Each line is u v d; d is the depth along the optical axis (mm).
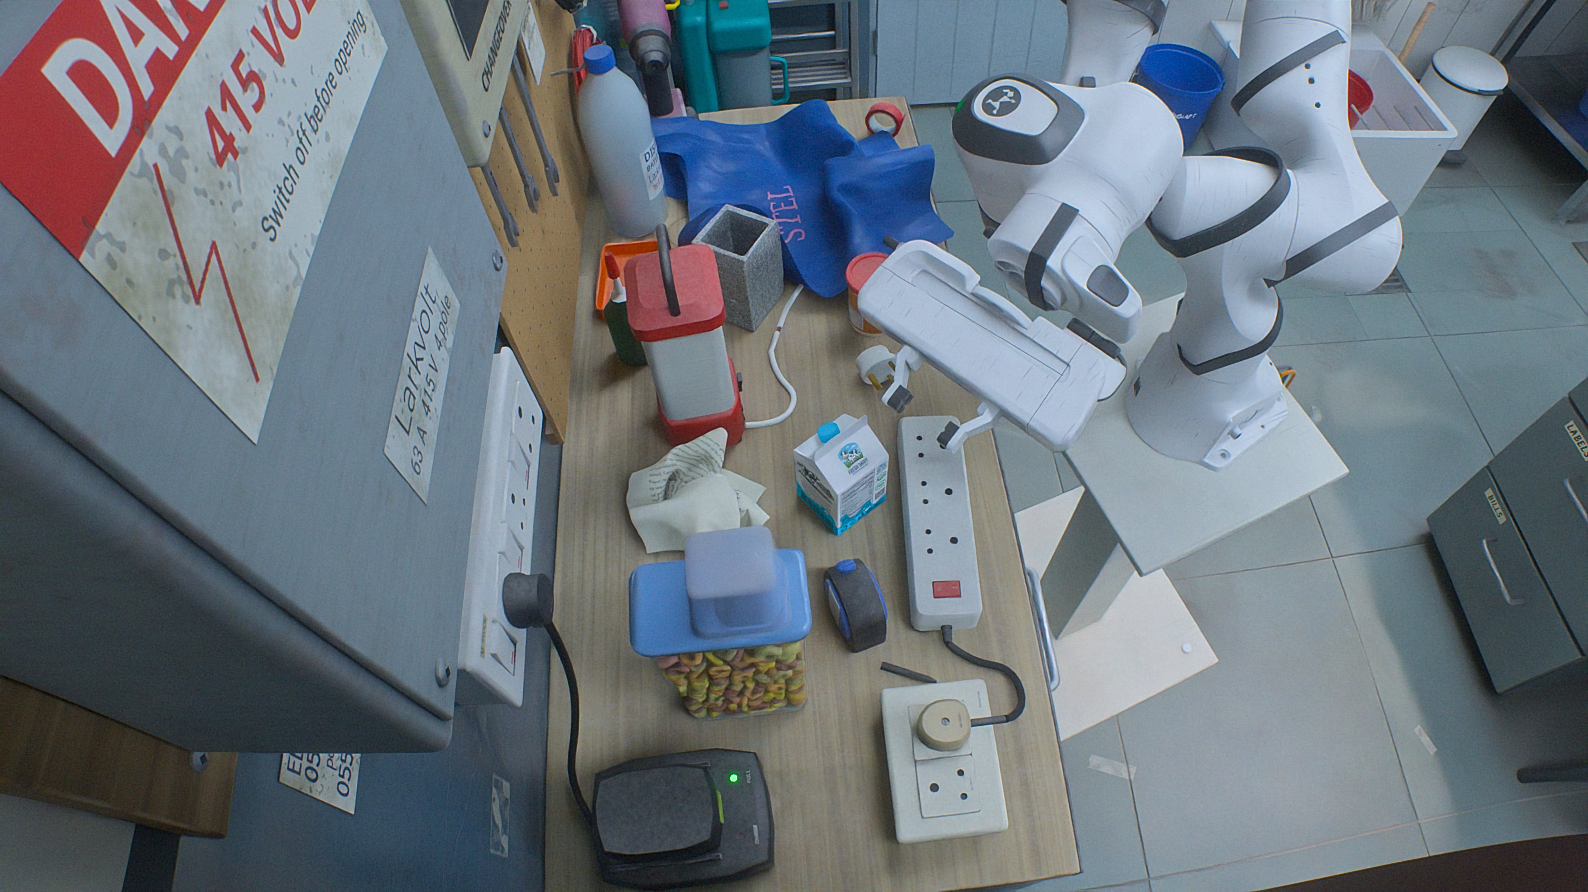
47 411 111
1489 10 2133
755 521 803
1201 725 1502
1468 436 1774
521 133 769
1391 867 206
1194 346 898
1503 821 1338
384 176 238
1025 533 1721
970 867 657
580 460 884
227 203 159
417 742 246
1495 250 2077
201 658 179
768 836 639
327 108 202
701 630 554
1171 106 2163
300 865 345
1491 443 1759
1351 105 1987
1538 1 2074
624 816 612
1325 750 1449
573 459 885
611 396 923
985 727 680
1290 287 2037
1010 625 763
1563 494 1241
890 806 688
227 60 158
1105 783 1466
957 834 638
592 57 852
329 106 203
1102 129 615
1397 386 1860
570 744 692
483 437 575
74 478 119
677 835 603
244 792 316
